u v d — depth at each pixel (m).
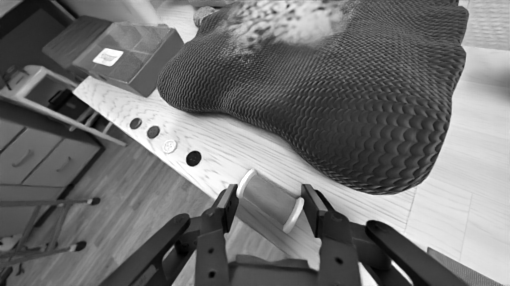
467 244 0.146
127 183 1.197
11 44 1.050
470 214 0.154
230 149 0.158
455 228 0.153
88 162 1.335
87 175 1.340
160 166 1.182
